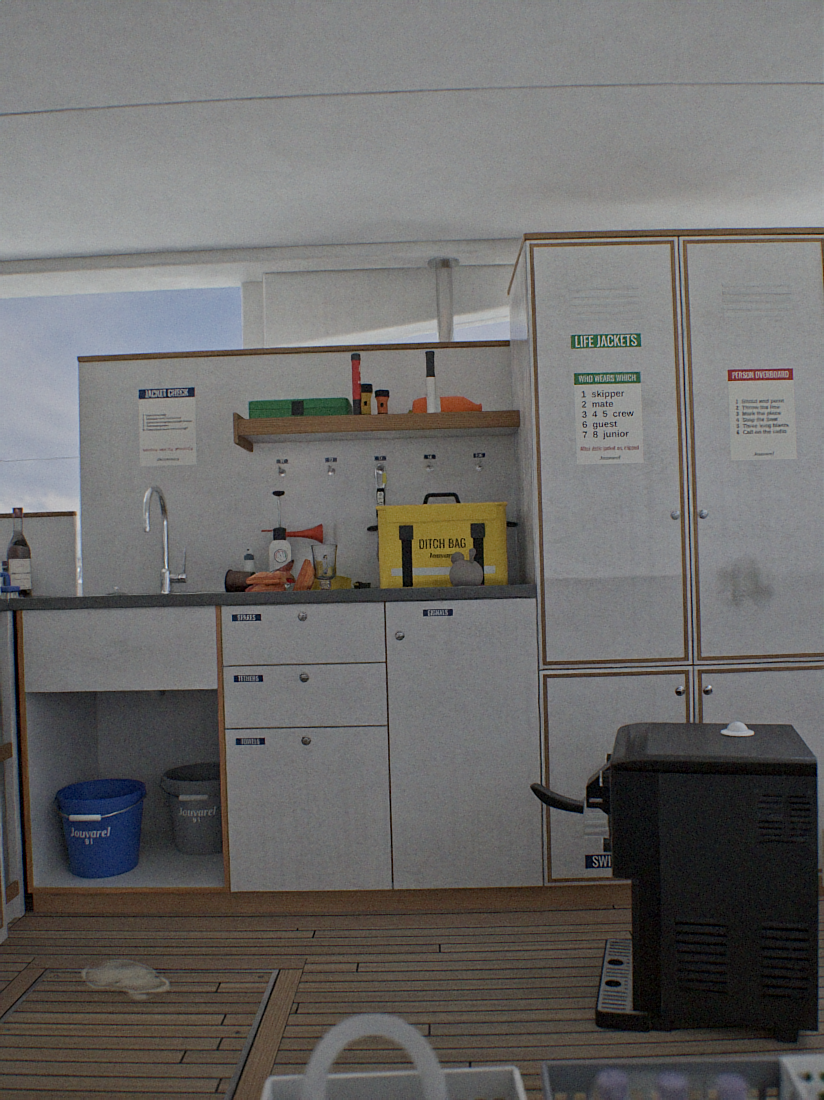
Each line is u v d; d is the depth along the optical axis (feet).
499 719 8.096
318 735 8.132
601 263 8.099
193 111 6.818
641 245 8.092
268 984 6.775
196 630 8.161
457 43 6.002
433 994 6.557
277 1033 6.042
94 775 9.824
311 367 9.891
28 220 8.845
